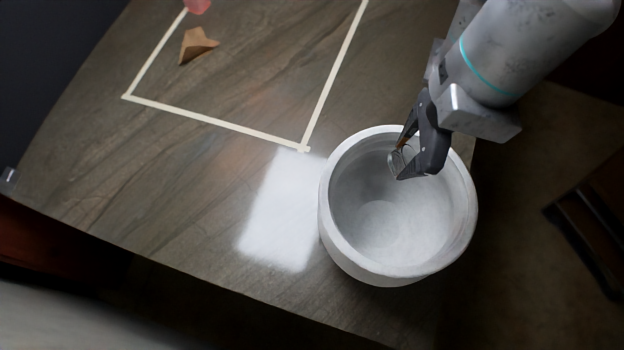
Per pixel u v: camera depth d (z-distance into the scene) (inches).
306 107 38.46
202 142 36.96
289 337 62.74
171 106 38.56
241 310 64.31
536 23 10.61
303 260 32.68
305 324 63.51
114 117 38.18
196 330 63.02
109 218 34.05
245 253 32.90
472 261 67.47
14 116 33.91
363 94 39.07
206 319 63.71
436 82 15.52
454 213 26.53
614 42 65.52
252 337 62.70
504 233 69.39
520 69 12.24
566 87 81.96
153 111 38.38
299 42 41.69
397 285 26.83
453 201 26.84
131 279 66.08
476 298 65.07
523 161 74.96
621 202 53.09
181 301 64.78
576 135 77.47
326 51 41.20
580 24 9.99
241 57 40.92
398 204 33.31
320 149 36.68
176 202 34.64
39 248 44.09
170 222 33.92
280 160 36.24
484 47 12.55
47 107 38.03
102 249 57.79
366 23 42.82
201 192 35.01
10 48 30.36
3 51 29.60
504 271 66.79
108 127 37.73
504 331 62.96
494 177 73.60
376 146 27.30
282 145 36.84
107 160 36.29
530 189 72.69
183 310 64.22
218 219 34.04
